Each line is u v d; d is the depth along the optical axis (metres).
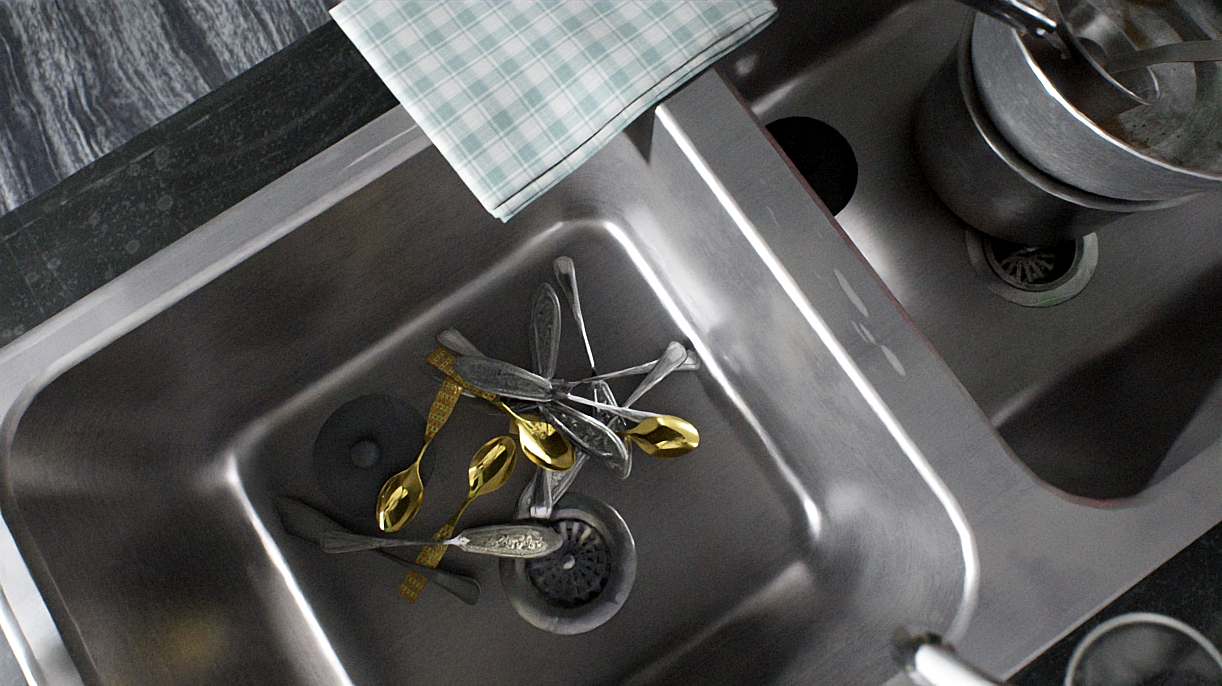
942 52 0.636
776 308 0.431
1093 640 0.366
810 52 0.620
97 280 0.411
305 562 0.569
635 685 0.542
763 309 0.450
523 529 0.553
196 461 0.546
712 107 0.419
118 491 0.464
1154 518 0.374
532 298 0.594
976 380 0.585
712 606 0.557
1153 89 0.470
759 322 0.470
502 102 0.414
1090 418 0.508
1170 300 0.588
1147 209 0.487
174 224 0.416
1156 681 0.362
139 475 0.488
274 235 0.413
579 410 0.589
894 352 0.392
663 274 0.589
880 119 0.627
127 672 0.391
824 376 0.425
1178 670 0.363
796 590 0.539
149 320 0.410
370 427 0.584
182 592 0.463
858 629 0.434
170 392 0.490
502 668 0.555
